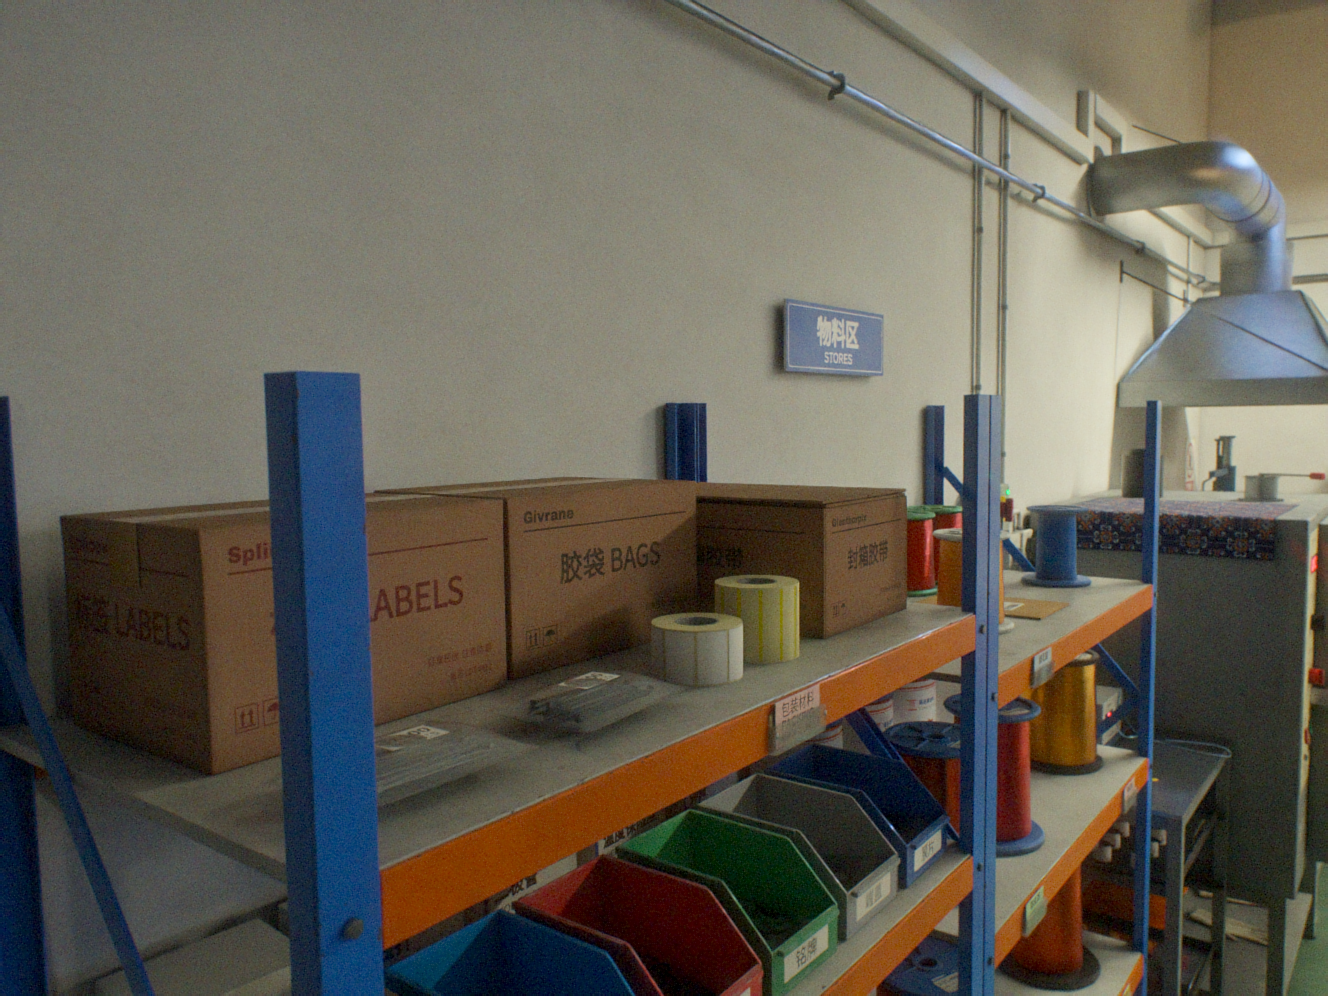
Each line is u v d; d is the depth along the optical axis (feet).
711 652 3.135
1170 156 10.619
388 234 3.821
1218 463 12.970
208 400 3.289
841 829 4.092
